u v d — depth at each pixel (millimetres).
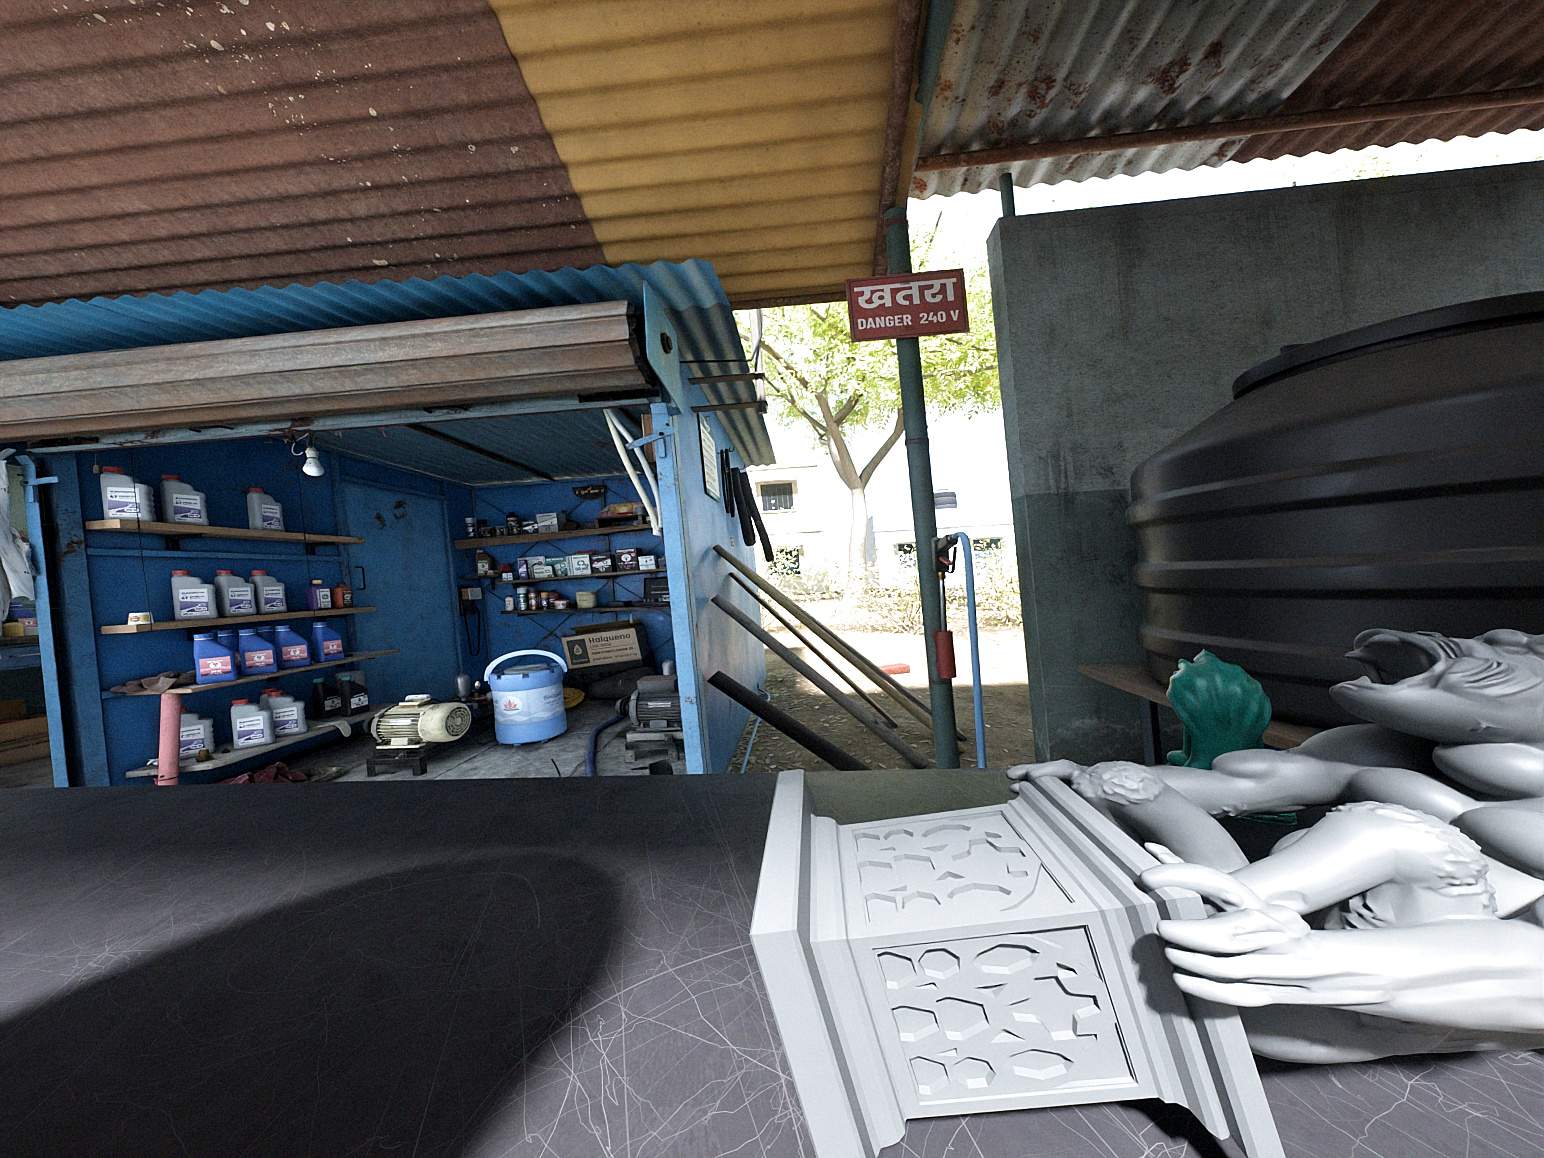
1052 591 1419
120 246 1485
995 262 1464
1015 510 1493
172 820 388
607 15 1033
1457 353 707
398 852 321
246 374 1336
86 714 1734
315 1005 204
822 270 1611
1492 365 657
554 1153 146
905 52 1060
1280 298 1364
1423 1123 141
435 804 391
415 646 3219
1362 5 1097
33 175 1294
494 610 3891
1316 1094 150
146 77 1112
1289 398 822
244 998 209
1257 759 192
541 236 1477
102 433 1571
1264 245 1366
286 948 238
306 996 208
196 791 446
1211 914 117
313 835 350
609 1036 182
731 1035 180
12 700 2740
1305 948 108
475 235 1474
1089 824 154
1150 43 1162
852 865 167
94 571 1802
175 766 1805
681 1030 183
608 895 265
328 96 1151
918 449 1364
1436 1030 120
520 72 1119
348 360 1313
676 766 2044
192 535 2003
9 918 273
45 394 1388
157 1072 178
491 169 1295
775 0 1015
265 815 387
